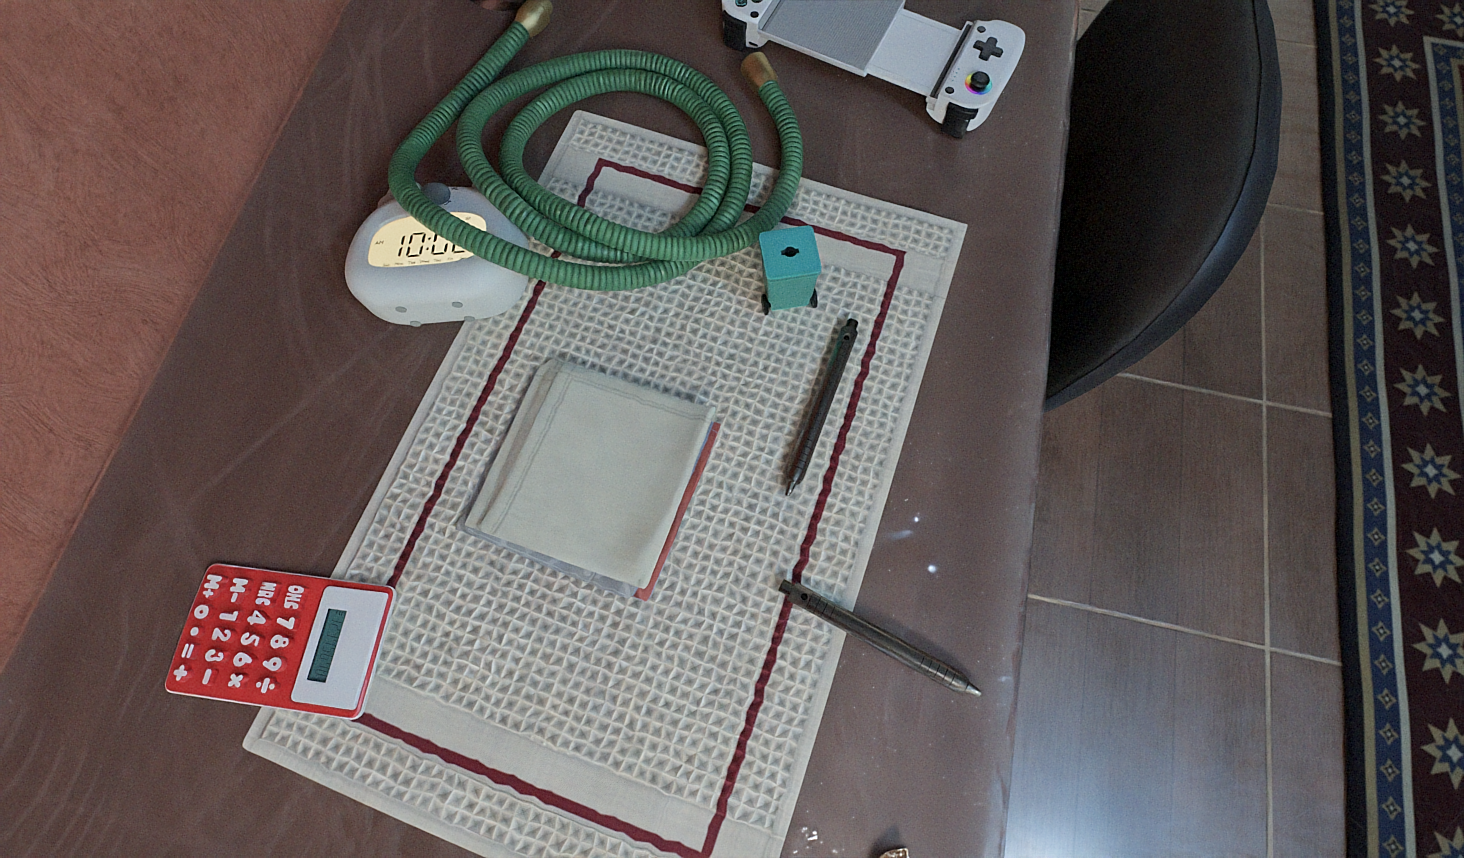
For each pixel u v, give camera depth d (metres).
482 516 0.473
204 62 0.527
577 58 0.589
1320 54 1.580
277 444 0.505
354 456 0.501
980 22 0.577
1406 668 1.172
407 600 0.466
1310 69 1.577
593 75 0.585
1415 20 1.611
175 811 0.431
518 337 0.526
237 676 0.443
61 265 0.458
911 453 0.497
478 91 0.587
